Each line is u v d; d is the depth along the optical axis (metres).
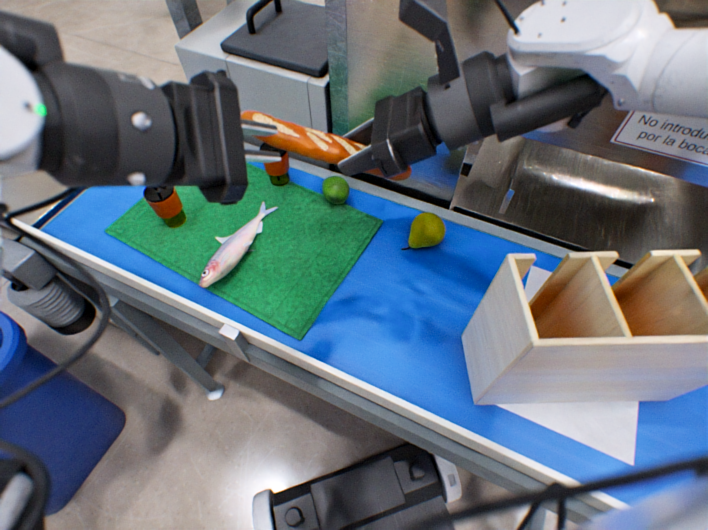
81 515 1.218
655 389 0.567
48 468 1.078
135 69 2.581
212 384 1.345
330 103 0.823
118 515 1.217
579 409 0.618
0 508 0.215
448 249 0.790
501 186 0.879
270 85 0.828
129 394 1.420
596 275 0.464
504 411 0.618
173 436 1.341
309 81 0.779
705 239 0.793
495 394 0.573
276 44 0.818
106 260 0.783
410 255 0.783
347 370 0.656
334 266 0.766
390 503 1.062
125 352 1.508
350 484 1.087
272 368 0.684
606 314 0.448
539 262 0.771
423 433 0.605
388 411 0.623
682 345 0.421
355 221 0.828
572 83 0.367
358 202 0.862
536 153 0.938
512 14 0.535
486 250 0.788
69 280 1.033
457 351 0.672
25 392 0.247
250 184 0.890
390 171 0.473
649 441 0.592
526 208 0.843
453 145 0.456
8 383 0.853
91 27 2.890
